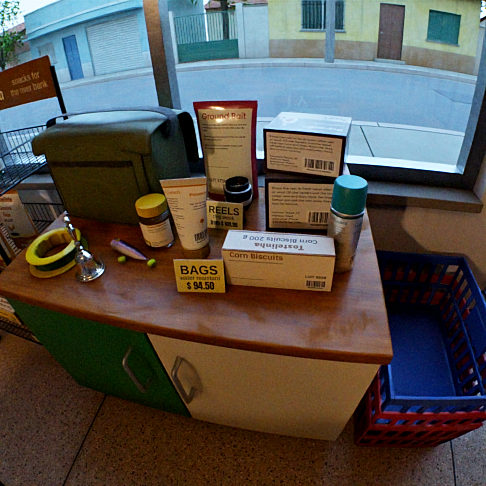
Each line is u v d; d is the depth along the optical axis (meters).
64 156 0.534
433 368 0.658
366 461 0.614
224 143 0.589
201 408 0.609
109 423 0.720
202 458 0.652
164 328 0.398
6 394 0.759
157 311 0.421
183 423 0.728
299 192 0.506
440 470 0.557
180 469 0.628
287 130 0.461
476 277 0.759
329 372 0.408
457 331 0.653
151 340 0.451
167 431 0.709
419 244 0.737
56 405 0.751
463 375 0.594
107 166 0.516
